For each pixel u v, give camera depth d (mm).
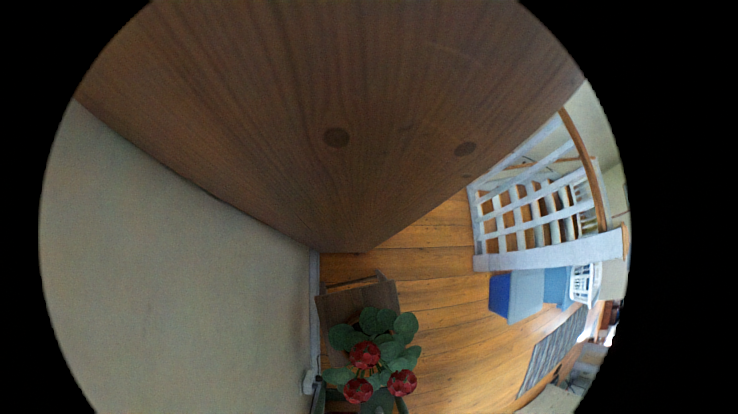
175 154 90
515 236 1711
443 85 52
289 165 128
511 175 1517
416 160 117
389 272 989
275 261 438
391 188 169
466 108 61
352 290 599
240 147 100
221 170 124
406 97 64
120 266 72
